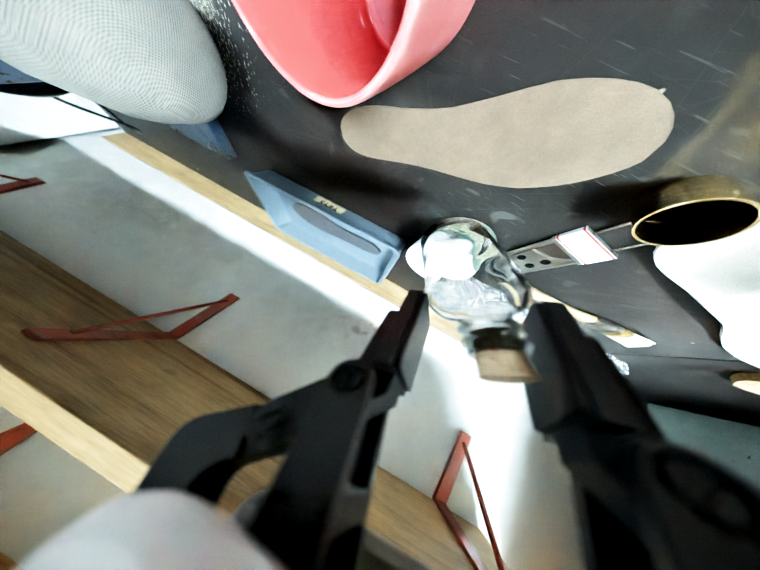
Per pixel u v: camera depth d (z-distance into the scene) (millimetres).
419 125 166
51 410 153
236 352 383
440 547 241
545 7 97
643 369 296
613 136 119
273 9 98
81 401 167
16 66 124
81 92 129
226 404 271
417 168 204
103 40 104
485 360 53
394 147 193
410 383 62
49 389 162
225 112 277
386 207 277
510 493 371
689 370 252
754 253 130
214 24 183
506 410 443
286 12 101
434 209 238
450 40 117
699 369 242
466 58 124
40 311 240
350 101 102
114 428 161
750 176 109
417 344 66
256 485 183
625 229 158
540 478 394
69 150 520
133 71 116
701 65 90
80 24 98
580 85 109
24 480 261
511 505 362
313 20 109
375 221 318
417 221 270
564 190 157
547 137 133
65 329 227
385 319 71
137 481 145
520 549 336
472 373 468
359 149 215
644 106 105
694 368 245
